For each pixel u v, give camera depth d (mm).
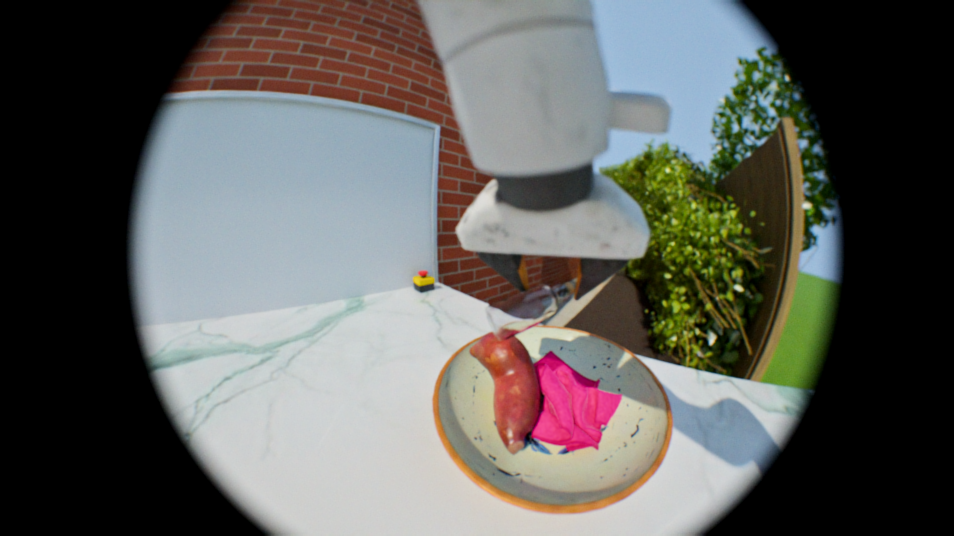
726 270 672
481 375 268
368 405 200
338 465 100
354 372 261
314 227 499
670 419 103
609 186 96
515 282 195
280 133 356
